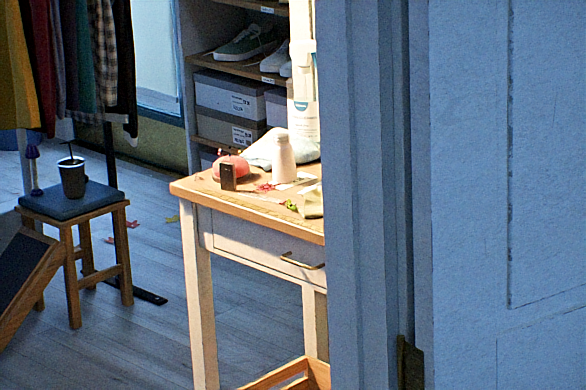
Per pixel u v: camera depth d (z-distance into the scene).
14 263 4.615
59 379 4.379
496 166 2.079
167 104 6.880
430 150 1.989
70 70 4.356
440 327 2.090
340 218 2.174
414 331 2.192
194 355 3.556
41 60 4.231
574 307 2.241
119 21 4.404
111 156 4.793
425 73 1.957
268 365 4.399
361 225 2.146
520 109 2.065
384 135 2.069
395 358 2.202
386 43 2.028
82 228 4.880
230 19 5.321
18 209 4.693
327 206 2.187
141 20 5.830
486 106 2.021
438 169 2.005
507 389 2.201
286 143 3.341
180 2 5.137
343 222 2.172
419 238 2.059
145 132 6.050
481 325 2.133
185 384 4.312
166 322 4.705
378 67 2.030
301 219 3.160
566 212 2.173
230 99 5.117
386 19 2.017
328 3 2.064
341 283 2.214
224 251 3.378
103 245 5.323
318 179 3.384
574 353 2.260
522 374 2.209
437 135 1.987
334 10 2.059
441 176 2.012
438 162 2.002
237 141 5.146
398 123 2.070
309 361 3.740
